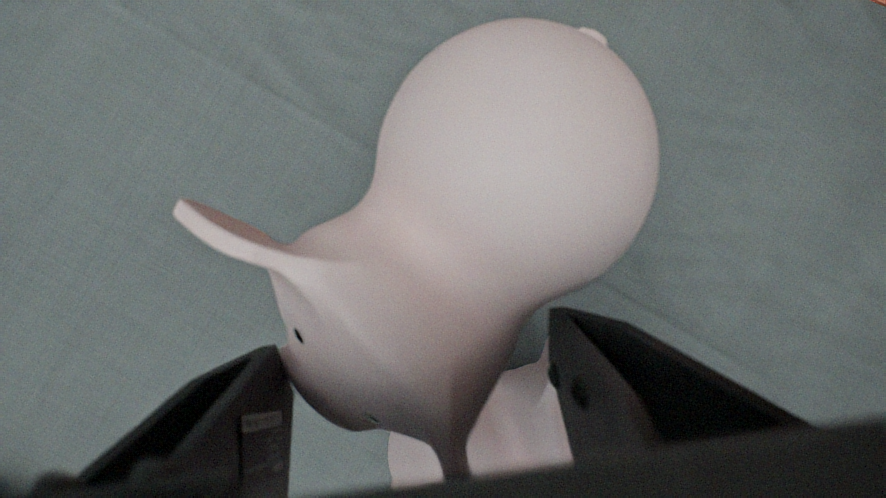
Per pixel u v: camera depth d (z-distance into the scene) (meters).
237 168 0.264
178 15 0.260
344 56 0.267
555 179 0.078
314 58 0.266
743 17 0.283
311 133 0.266
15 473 0.257
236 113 0.263
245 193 0.264
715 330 0.284
